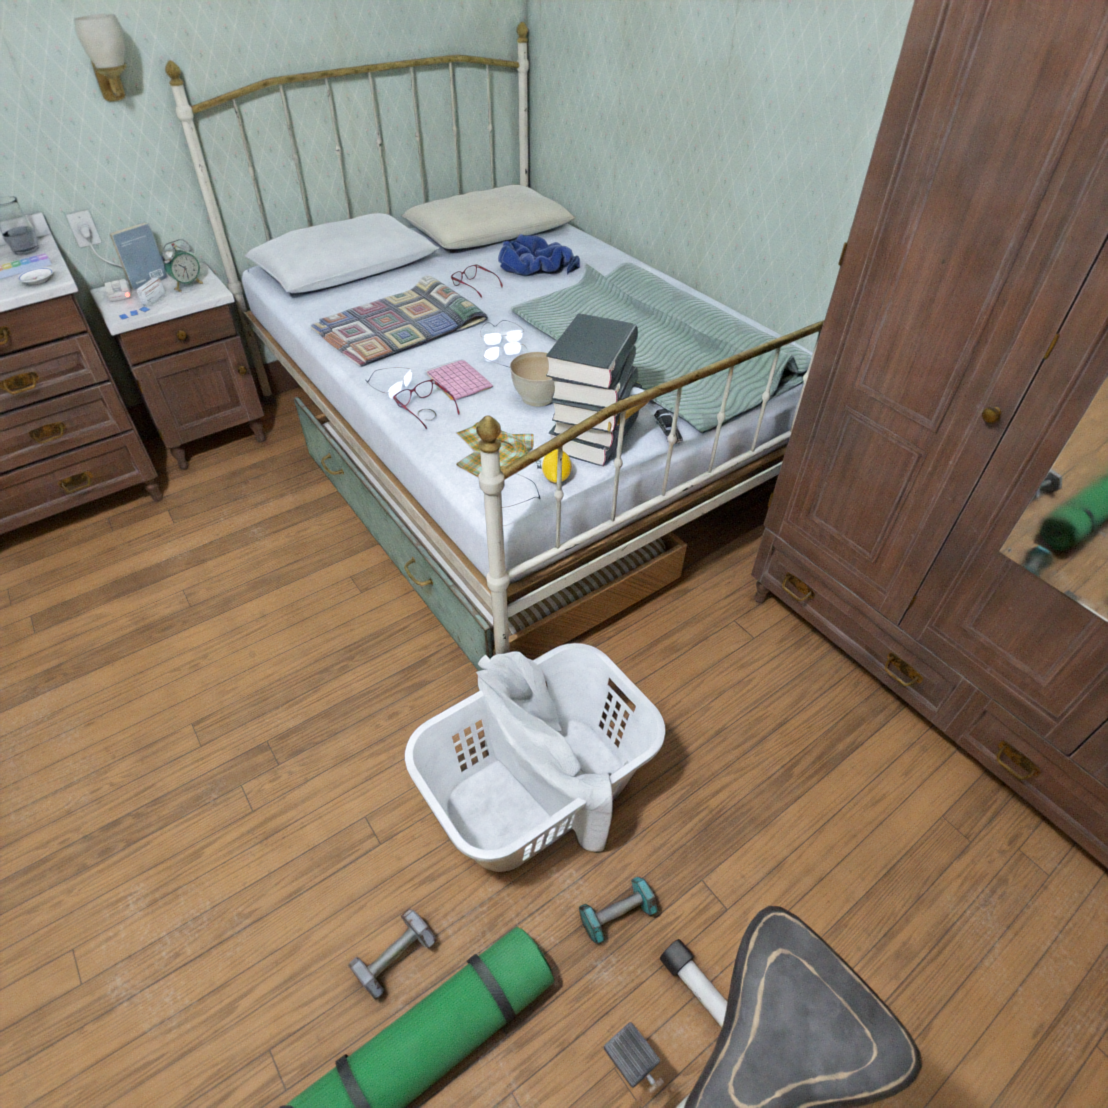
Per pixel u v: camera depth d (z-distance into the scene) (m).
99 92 2.164
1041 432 1.340
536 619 2.039
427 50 2.688
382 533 2.322
